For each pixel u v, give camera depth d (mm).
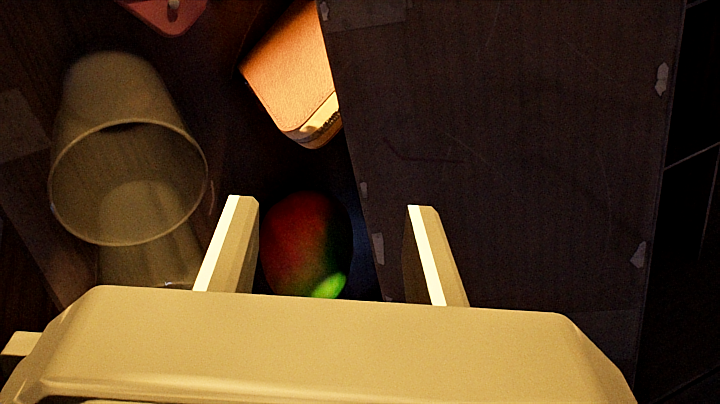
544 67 249
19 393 101
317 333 108
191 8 339
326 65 330
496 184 287
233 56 400
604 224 296
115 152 401
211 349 104
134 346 104
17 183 387
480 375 100
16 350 118
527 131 268
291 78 348
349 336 107
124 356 102
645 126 262
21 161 381
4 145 372
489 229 303
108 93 381
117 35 366
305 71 341
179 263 464
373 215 304
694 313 447
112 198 417
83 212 413
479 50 247
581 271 316
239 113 422
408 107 265
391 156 282
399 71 255
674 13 232
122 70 377
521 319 112
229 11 385
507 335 109
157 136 407
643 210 289
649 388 410
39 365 105
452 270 145
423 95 261
